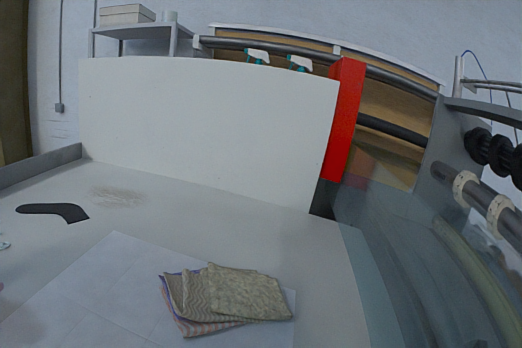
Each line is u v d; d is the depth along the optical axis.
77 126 2.710
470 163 0.639
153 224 0.662
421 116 1.288
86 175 0.936
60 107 2.640
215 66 0.753
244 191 0.882
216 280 0.447
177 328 0.388
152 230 0.637
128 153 1.019
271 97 0.722
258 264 0.548
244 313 0.396
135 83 0.887
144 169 1.017
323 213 1.061
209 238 0.626
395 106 1.369
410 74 1.217
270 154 0.794
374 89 1.402
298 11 1.462
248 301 0.416
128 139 0.994
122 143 1.012
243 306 0.402
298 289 0.482
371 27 1.266
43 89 2.710
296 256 0.584
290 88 0.687
